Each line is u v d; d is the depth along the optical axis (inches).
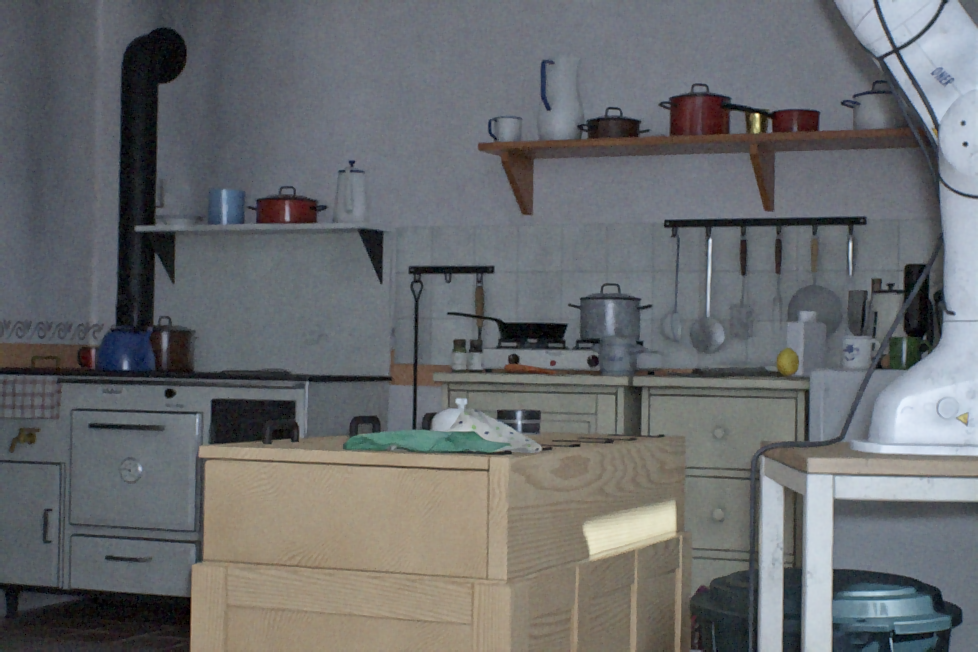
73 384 222.51
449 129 229.15
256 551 106.19
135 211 237.99
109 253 248.54
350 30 234.90
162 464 215.81
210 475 107.51
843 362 189.63
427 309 229.44
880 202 207.95
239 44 241.29
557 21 223.80
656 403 196.00
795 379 189.35
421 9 231.02
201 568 107.05
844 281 209.04
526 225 224.47
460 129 228.56
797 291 210.54
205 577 106.93
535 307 223.77
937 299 199.98
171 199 244.87
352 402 220.73
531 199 223.97
